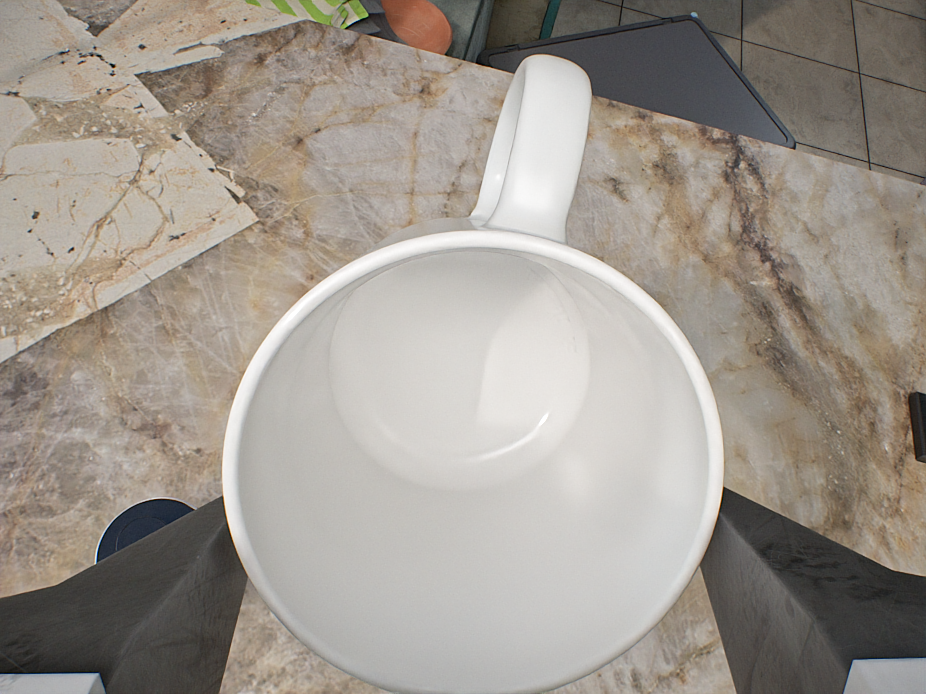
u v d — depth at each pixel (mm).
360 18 846
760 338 607
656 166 684
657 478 137
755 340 605
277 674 432
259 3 906
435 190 628
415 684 123
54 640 85
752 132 1117
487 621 141
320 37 697
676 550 125
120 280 540
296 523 135
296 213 594
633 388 151
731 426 562
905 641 83
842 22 2401
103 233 557
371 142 643
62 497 461
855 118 2171
